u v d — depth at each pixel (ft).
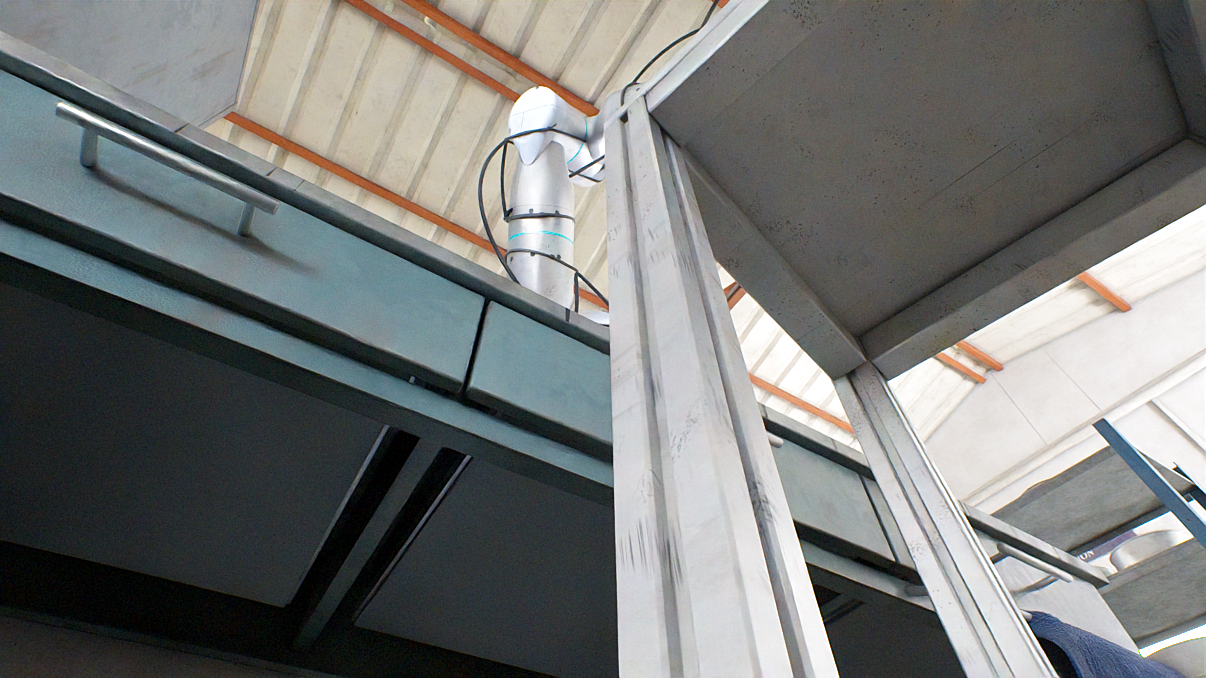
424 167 11.802
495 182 12.027
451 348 1.839
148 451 1.963
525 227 2.899
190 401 1.822
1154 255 12.503
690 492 0.534
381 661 2.971
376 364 1.734
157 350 1.697
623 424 0.672
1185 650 5.157
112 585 2.613
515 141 3.025
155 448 1.954
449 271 2.070
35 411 1.844
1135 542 5.557
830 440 2.710
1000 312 1.662
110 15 3.078
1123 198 1.500
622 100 2.926
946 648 2.881
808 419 15.905
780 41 1.227
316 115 11.052
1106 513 6.695
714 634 0.433
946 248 1.676
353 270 1.842
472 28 10.692
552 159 2.986
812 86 1.403
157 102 3.879
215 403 1.828
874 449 1.589
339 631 2.962
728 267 1.566
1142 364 12.847
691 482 0.541
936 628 2.501
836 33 1.332
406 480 2.028
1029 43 1.348
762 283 1.598
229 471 2.029
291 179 1.910
